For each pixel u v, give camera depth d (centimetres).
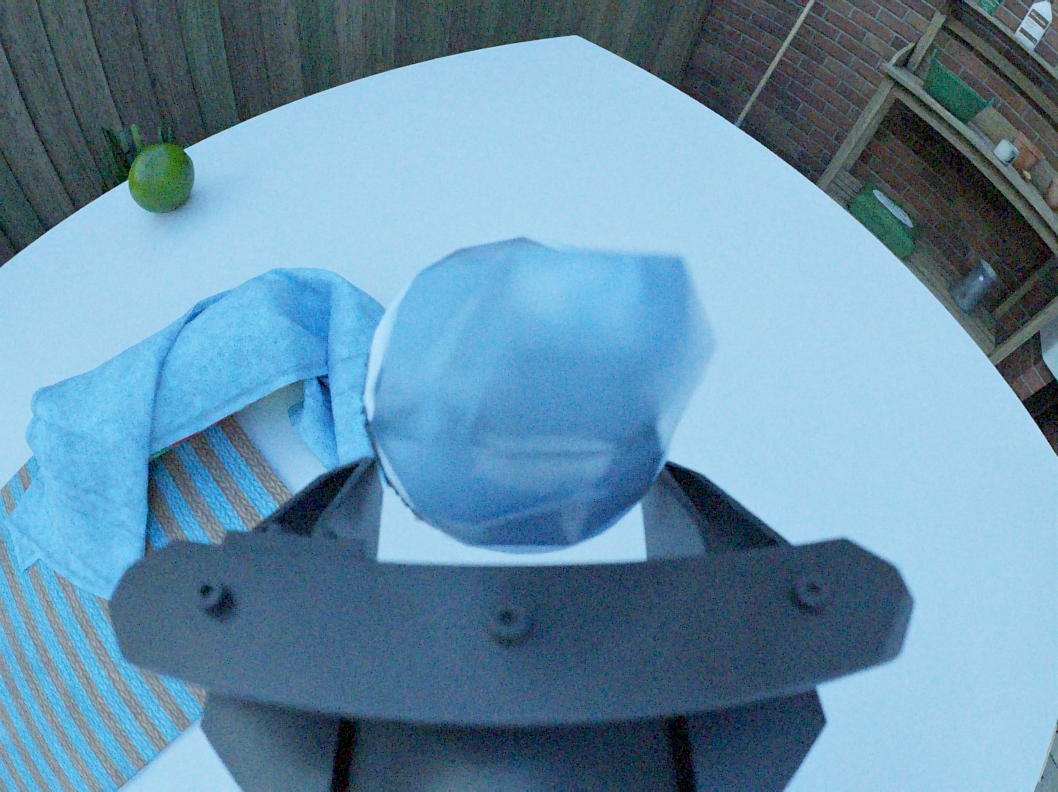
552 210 45.6
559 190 47.4
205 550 5.5
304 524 10.8
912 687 27.2
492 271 9.0
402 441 8.9
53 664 17.9
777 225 52.7
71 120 62.3
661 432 7.9
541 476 7.9
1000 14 89.0
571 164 50.4
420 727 5.5
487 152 49.0
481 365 5.2
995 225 145.4
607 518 10.0
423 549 28.3
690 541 9.3
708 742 6.3
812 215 56.3
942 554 33.9
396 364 9.1
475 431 6.6
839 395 40.7
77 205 77.9
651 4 165.4
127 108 72.6
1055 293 131.9
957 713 25.9
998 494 39.1
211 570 5.3
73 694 17.5
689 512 9.5
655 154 55.0
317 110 49.7
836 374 42.0
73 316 30.8
